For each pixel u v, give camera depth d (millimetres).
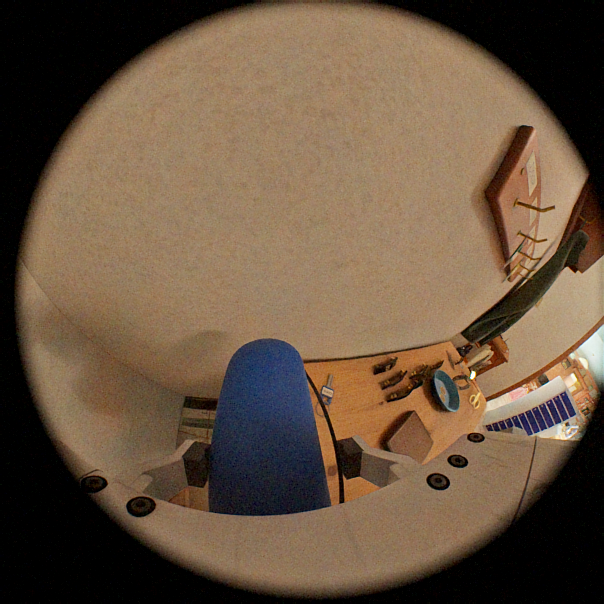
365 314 192
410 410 231
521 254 139
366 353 338
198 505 218
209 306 128
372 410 216
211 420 484
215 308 132
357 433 180
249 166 59
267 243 96
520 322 928
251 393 66
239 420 54
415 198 85
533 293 245
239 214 77
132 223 56
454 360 415
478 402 269
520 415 553
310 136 54
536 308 748
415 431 184
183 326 142
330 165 66
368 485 119
